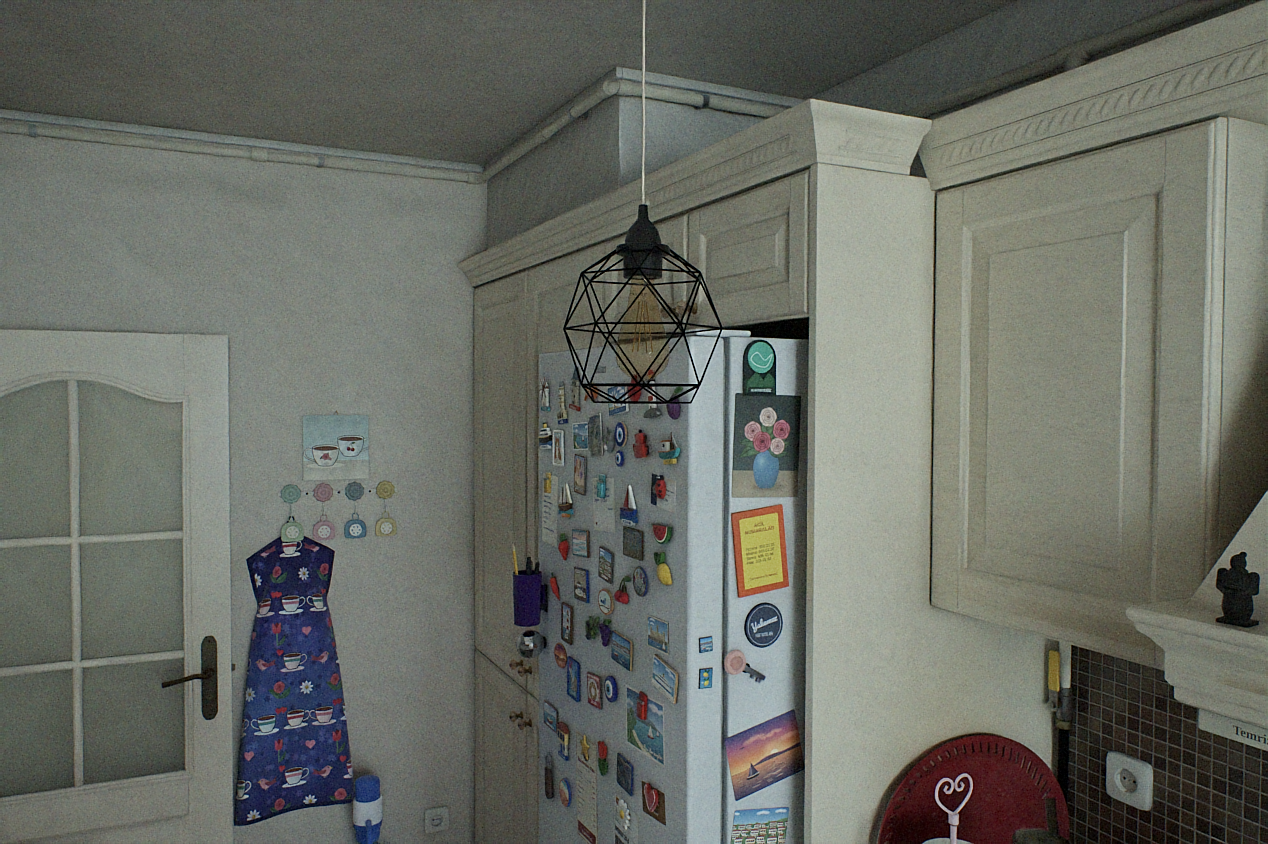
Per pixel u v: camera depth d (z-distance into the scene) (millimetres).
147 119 2640
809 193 1485
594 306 2241
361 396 3005
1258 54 1067
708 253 1772
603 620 1769
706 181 1724
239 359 2841
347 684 3011
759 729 1535
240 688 2869
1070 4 1721
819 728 1492
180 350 2631
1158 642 1067
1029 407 1393
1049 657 1698
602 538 1769
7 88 2377
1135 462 1245
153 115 2602
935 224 1570
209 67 2219
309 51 2113
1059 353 1345
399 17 1921
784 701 1558
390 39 2040
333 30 1991
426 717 3129
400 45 2075
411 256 3063
